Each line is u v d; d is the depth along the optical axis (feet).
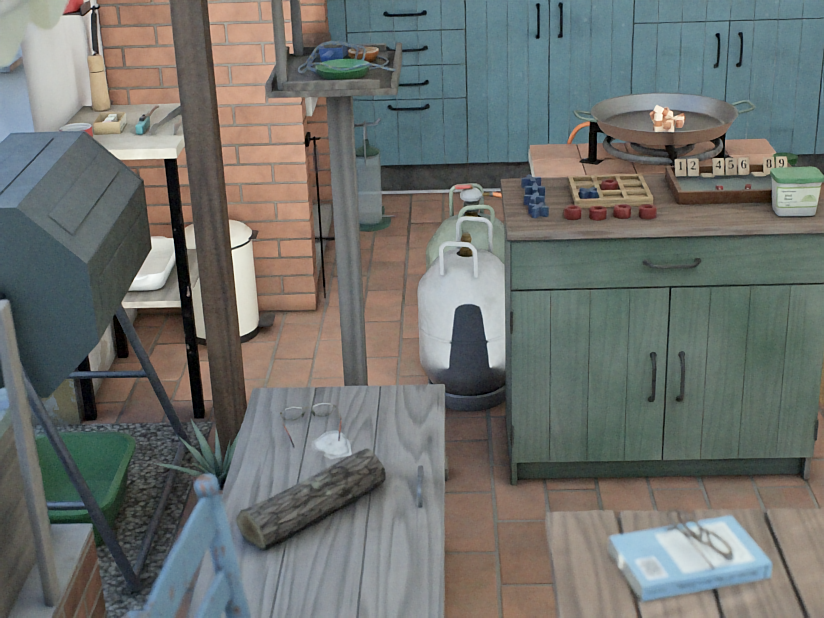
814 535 6.557
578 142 18.469
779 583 6.204
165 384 13.706
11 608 7.982
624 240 10.629
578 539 6.593
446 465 11.753
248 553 8.245
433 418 9.769
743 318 10.887
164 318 15.271
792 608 6.027
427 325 12.707
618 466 11.675
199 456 11.190
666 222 10.640
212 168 10.868
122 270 10.353
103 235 9.914
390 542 8.302
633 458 11.451
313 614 7.653
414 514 8.588
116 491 10.952
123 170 11.005
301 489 8.407
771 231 10.518
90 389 12.887
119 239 10.329
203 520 6.154
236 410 11.788
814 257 10.653
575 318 10.919
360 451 8.818
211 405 13.241
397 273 16.274
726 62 17.965
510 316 10.900
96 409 13.071
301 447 9.441
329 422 9.768
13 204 9.314
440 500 8.732
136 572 10.408
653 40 17.864
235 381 11.670
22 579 8.192
